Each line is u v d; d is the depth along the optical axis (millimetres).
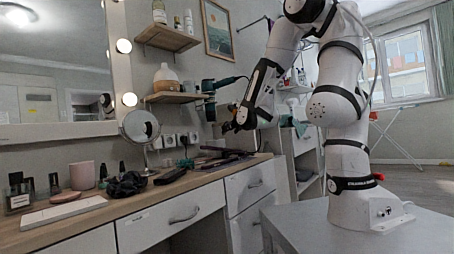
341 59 544
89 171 692
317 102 530
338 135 615
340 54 544
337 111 506
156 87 947
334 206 587
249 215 859
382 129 3514
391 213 555
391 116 3426
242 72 1764
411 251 436
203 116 1348
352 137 579
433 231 497
